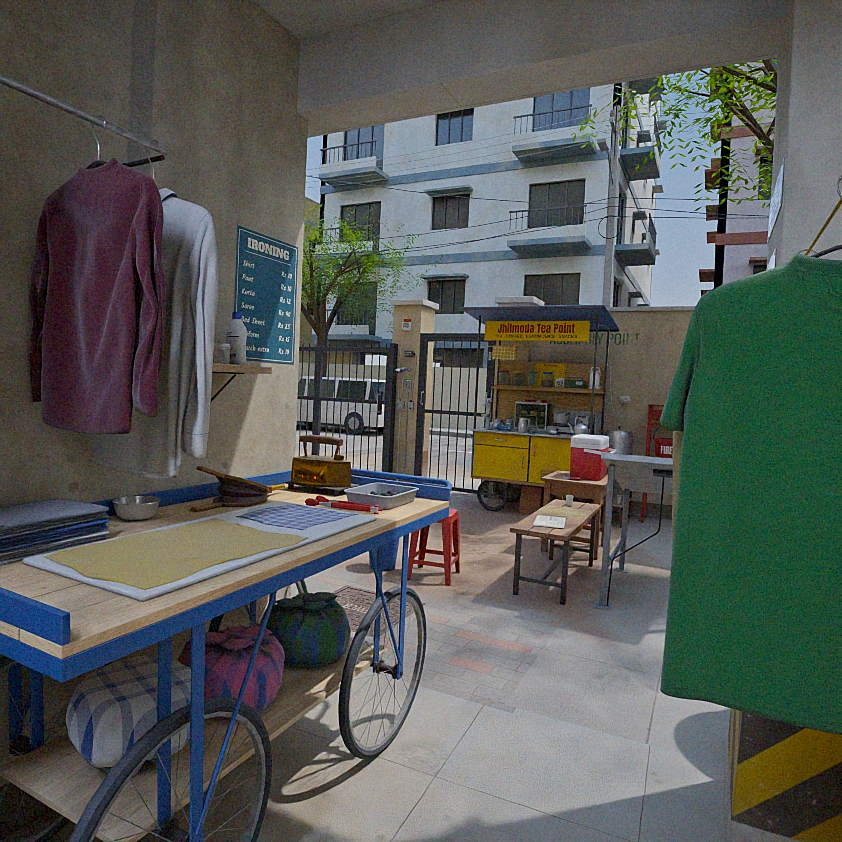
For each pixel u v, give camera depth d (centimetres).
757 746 150.3
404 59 218.2
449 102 226.8
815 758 144.4
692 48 182.0
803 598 85.8
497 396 680.8
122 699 134.4
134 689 139.2
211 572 124.5
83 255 142.9
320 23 227.2
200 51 194.8
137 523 166.6
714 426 91.2
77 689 137.9
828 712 85.0
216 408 213.1
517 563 365.3
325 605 202.9
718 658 92.4
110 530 157.6
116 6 166.4
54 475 160.7
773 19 165.0
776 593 87.5
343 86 230.6
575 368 641.3
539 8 194.9
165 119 184.7
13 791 154.5
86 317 140.2
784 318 86.1
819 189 141.1
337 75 231.7
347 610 329.3
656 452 592.8
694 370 92.4
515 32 198.9
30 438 154.1
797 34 141.9
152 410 129.0
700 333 91.5
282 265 239.8
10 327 147.7
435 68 212.6
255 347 229.0
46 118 151.6
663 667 95.4
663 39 178.4
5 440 148.4
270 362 237.3
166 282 149.5
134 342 133.2
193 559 131.7
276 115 230.3
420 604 220.1
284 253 240.4
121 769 107.6
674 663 94.0
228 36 205.1
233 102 209.7
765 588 88.4
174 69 186.1
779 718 88.0
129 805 127.1
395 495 202.6
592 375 621.2
